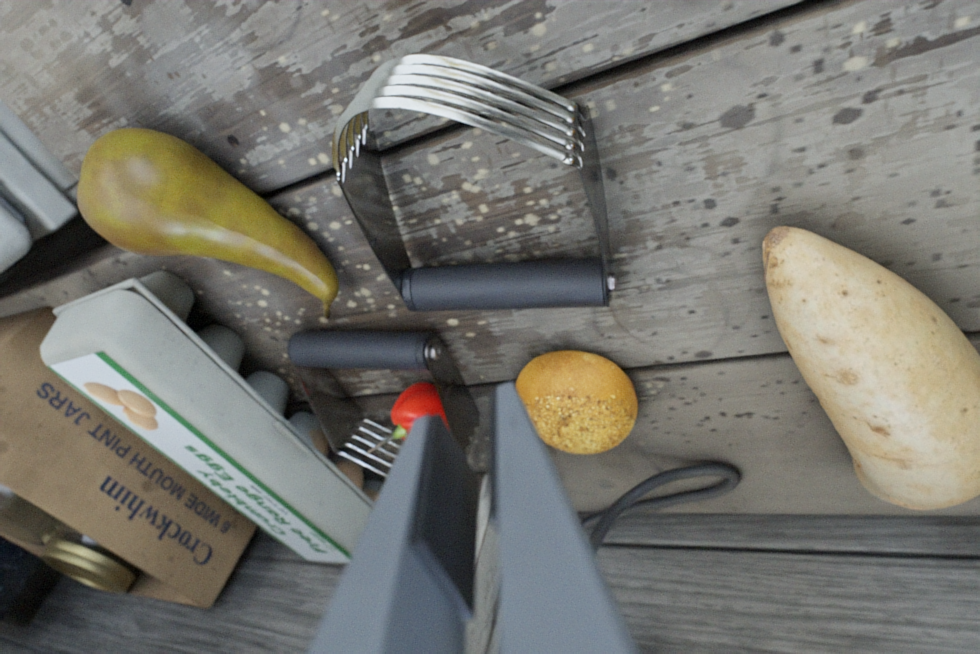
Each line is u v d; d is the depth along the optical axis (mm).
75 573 593
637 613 414
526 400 324
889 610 348
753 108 205
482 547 403
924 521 375
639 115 218
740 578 400
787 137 209
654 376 322
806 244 213
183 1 232
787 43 187
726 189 231
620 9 194
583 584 56
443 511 86
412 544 75
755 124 209
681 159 227
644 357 313
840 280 209
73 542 607
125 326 328
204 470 417
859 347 209
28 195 371
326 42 230
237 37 238
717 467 356
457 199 269
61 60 269
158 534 501
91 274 396
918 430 214
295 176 285
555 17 201
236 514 574
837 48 185
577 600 54
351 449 483
